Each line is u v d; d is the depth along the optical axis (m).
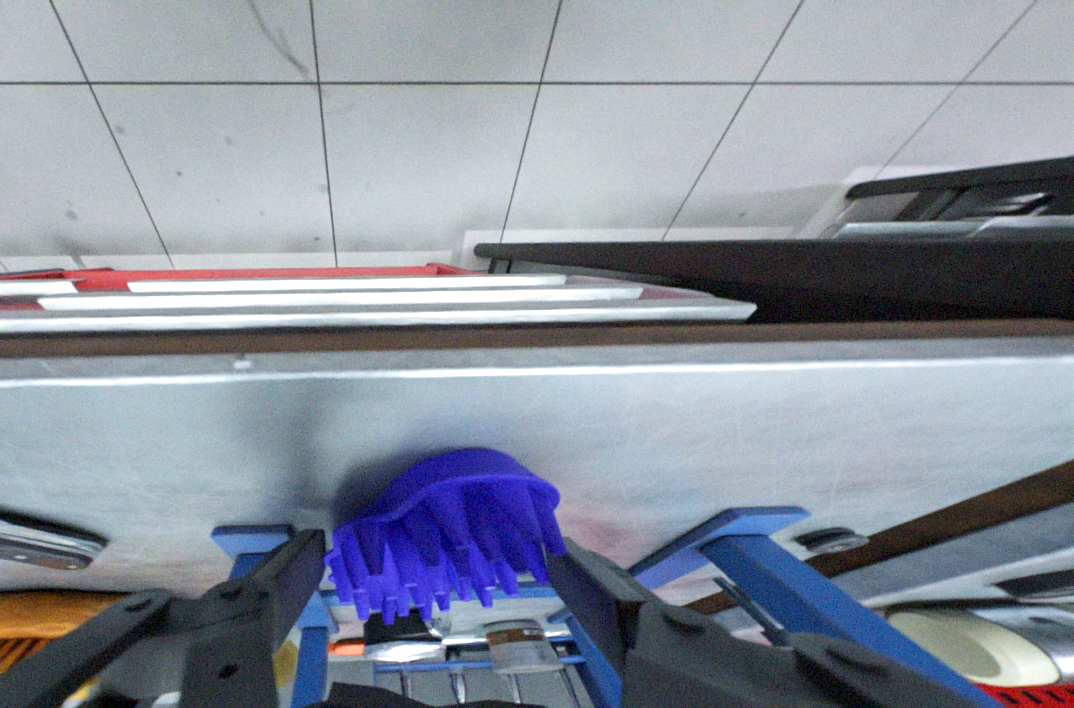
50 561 0.106
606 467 0.096
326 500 0.104
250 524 0.114
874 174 0.717
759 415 0.081
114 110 0.598
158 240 0.760
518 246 0.573
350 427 0.078
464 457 0.081
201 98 0.591
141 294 0.197
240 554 0.121
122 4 0.511
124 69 0.562
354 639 0.277
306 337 0.095
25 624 0.138
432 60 0.567
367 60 0.565
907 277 0.166
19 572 0.140
